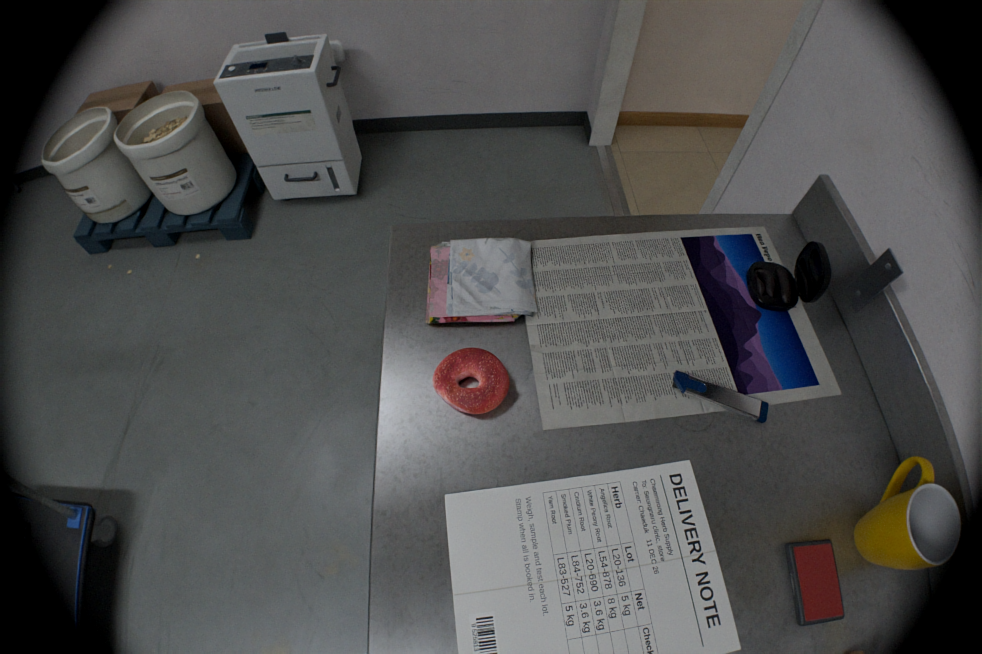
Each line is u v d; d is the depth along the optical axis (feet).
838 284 2.057
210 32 5.246
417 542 1.584
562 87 6.444
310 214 6.093
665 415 1.816
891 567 1.381
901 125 1.633
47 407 4.680
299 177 5.716
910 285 1.694
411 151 6.711
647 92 6.555
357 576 3.985
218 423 4.659
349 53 5.767
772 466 1.715
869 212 1.890
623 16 5.082
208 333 5.188
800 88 2.252
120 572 3.882
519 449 1.749
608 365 1.922
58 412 4.657
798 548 1.521
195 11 4.964
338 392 4.851
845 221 1.977
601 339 1.982
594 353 1.949
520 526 1.609
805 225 2.266
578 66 6.157
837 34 1.901
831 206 2.061
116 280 5.569
